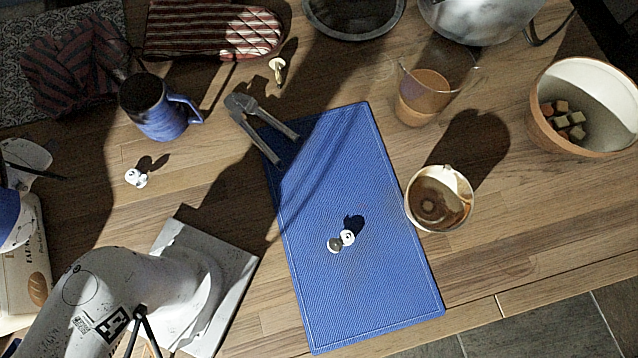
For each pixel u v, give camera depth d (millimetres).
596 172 661
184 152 671
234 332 572
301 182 651
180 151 672
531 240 621
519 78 726
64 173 657
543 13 778
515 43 753
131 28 762
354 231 623
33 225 438
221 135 683
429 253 613
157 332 487
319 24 754
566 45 752
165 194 645
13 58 736
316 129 685
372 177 654
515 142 680
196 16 739
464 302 588
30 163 467
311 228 624
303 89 716
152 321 491
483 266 607
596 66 632
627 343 1398
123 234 622
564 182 655
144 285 349
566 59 622
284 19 771
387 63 736
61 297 306
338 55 742
